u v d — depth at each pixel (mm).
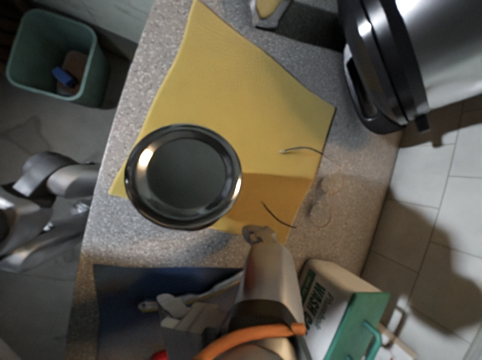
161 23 185
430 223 295
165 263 219
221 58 214
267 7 190
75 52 739
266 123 248
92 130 859
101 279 191
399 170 373
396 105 191
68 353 184
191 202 90
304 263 312
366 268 381
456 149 284
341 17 184
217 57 212
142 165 86
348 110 308
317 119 282
